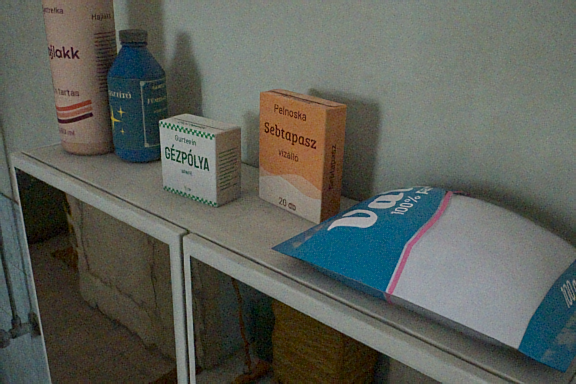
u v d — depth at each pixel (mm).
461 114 425
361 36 462
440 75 427
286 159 463
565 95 374
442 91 429
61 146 627
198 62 602
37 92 860
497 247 328
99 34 558
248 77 559
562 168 388
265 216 470
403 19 434
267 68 540
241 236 435
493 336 302
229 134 472
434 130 443
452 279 320
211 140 461
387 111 466
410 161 465
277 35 520
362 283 353
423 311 334
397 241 340
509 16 383
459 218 350
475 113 417
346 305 356
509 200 419
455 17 407
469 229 340
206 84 603
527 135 397
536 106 388
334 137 434
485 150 420
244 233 440
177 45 616
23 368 1259
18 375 1297
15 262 1108
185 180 494
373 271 347
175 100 645
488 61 400
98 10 550
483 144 420
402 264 336
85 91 569
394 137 469
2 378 1387
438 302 322
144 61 550
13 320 1084
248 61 553
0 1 856
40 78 842
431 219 352
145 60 551
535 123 391
